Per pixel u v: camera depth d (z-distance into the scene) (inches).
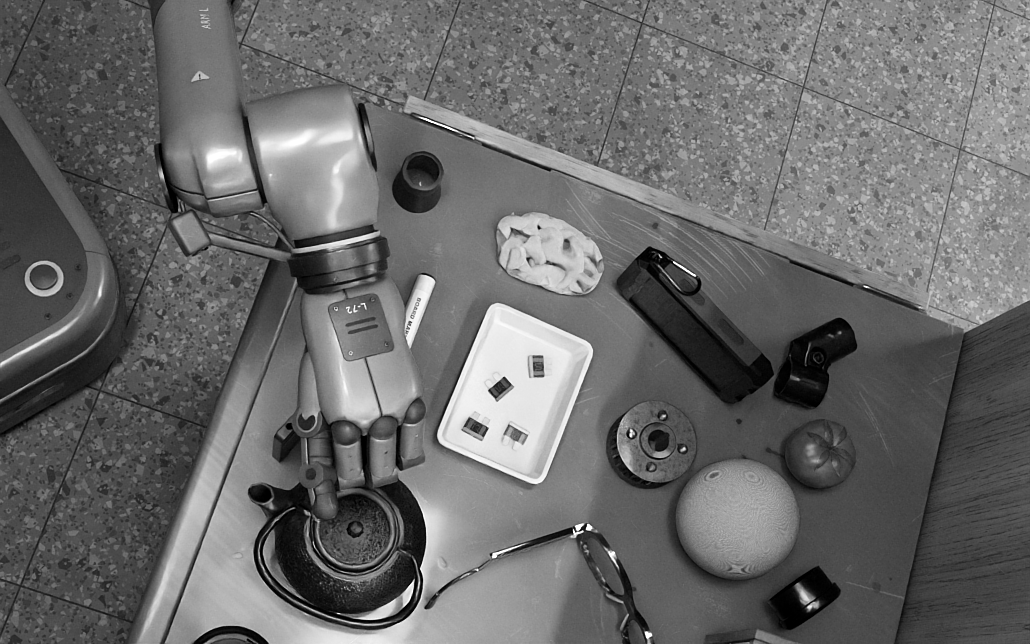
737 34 83.01
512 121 78.80
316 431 30.97
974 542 38.18
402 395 30.78
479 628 38.36
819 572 38.80
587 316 41.04
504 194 41.37
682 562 39.95
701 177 80.41
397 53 78.31
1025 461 36.93
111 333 66.46
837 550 40.99
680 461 39.33
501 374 39.99
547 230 40.56
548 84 79.77
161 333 72.13
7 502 68.74
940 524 40.62
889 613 40.87
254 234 74.30
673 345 41.00
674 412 39.62
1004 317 41.20
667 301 39.22
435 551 38.59
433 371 39.72
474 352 39.10
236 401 38.40
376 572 35.09
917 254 82.14
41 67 73.99
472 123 42.58
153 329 72.09
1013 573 35.53
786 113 82.48
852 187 82.27
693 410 41.05
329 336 30.68
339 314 30.74
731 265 42.35
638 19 81.89
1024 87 86.29
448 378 39.77
